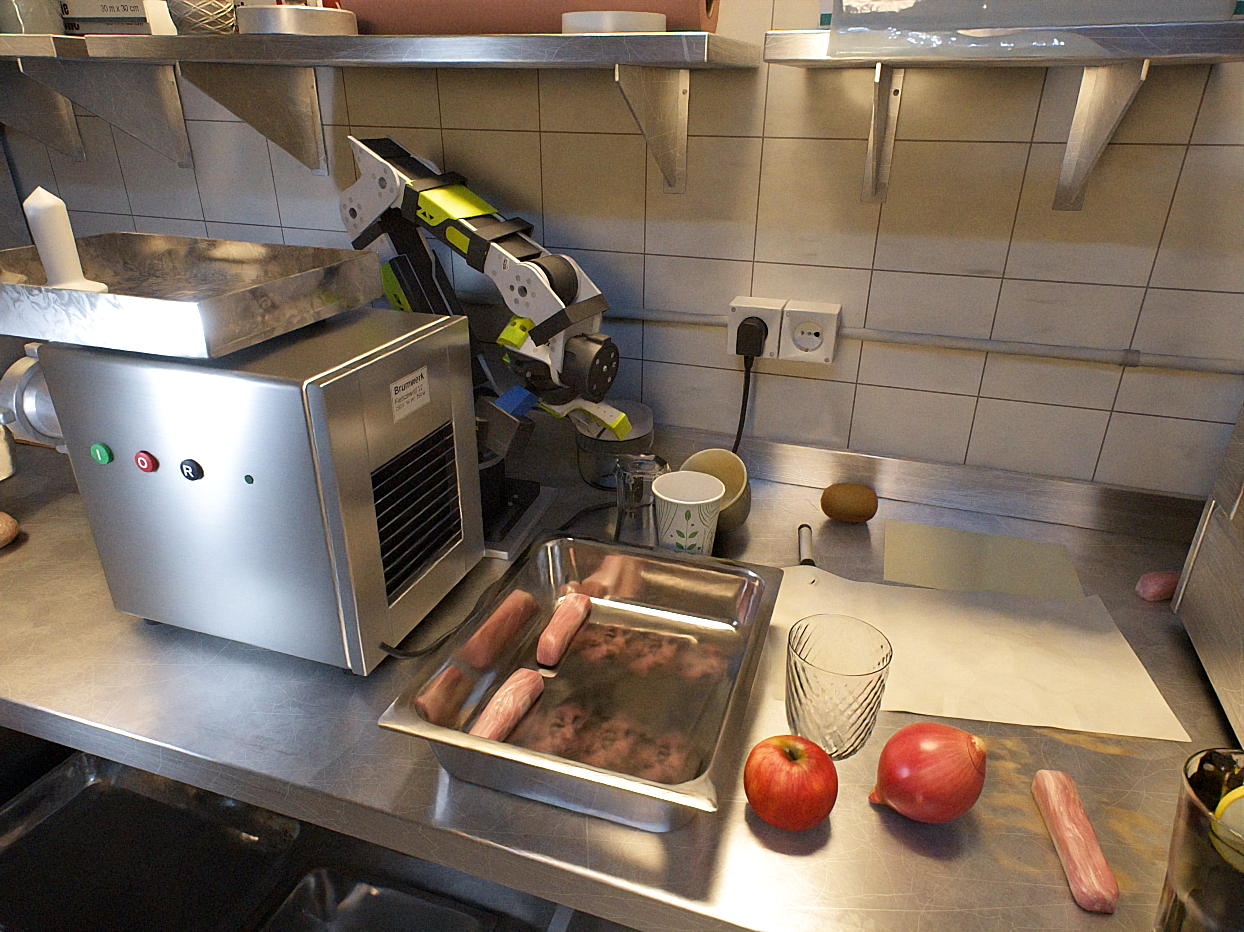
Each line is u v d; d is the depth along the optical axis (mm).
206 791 1473
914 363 1059
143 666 786
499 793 647
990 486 1065
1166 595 898
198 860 1411
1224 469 784
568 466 1205
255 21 896
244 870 1393
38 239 802
